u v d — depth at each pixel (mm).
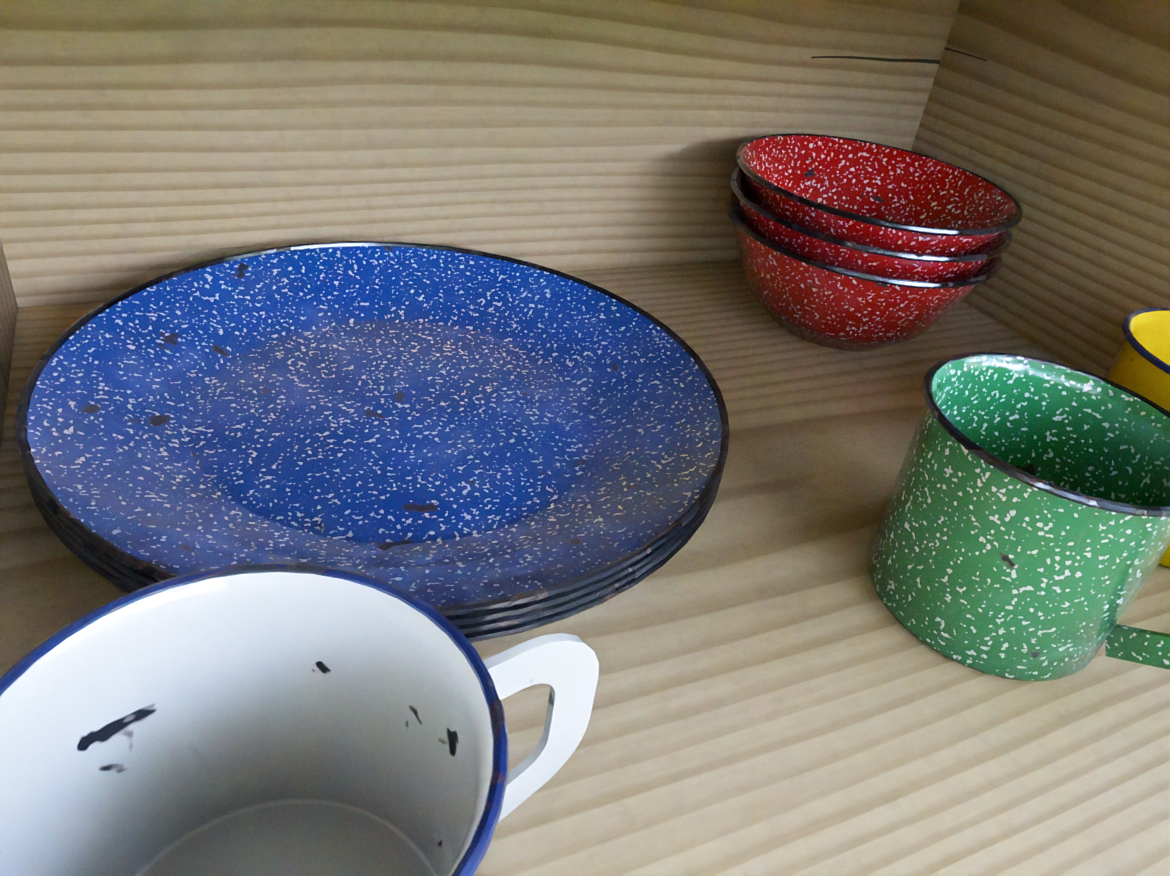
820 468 391
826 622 310
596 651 286
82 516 260
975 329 542
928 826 248
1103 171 480
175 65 389
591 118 487
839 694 284
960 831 248
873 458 404
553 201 505
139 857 204
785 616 310
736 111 523
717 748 260
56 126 383
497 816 147
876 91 558
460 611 246
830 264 439
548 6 443
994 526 271
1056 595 273
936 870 237
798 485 378
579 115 483
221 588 184
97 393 320
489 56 444
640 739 259
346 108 429
